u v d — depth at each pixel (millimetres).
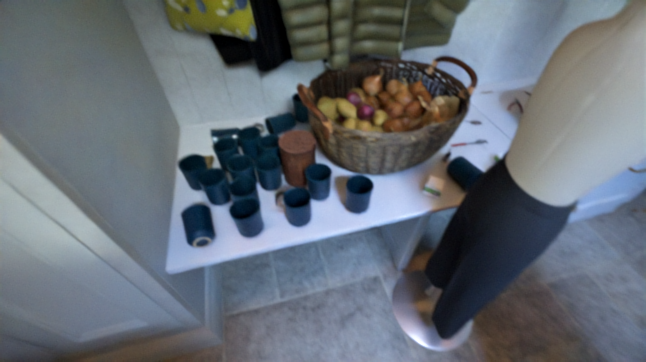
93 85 584
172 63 971
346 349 1056
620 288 1222
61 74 492
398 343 1071
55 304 663
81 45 570
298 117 1147
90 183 510
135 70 816
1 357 751
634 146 390
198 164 916
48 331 717
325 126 795
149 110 860
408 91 986
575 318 1138
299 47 840
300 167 874
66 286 625
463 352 1053
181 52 954
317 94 1031
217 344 1059
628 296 1199
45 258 530
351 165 911
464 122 1193
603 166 428
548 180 494
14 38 406
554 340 1083
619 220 1461
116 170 606
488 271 675
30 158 391
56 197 439
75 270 575
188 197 907
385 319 1128
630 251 1342
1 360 763
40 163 407
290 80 1128
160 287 706
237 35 859
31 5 453
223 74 1044
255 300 1173
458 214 778
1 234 473
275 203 889
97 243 536
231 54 942
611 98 370
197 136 1113
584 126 407
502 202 591
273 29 888
